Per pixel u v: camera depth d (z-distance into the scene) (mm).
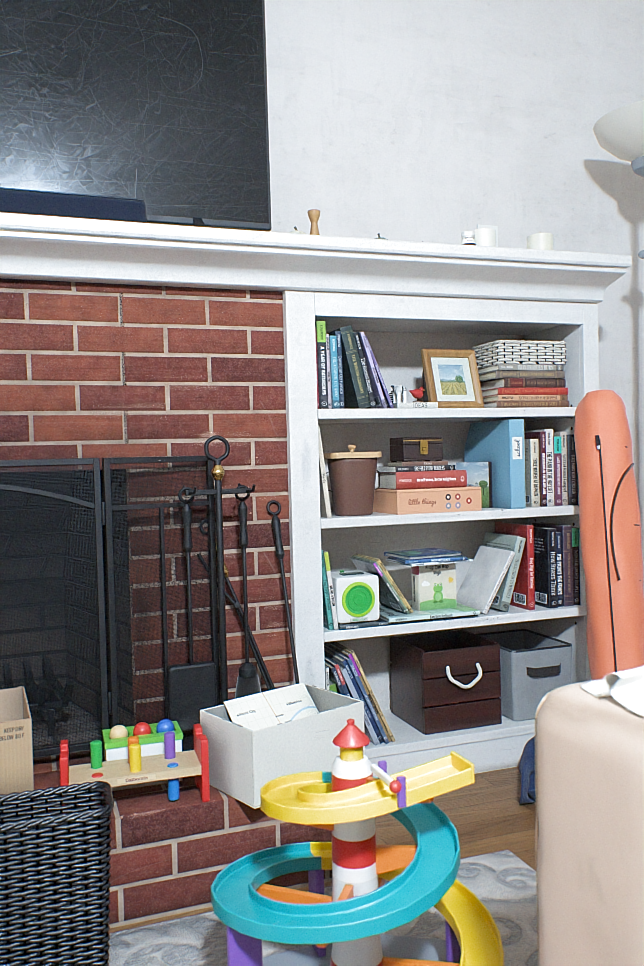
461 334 2543
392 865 1250
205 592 2019
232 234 1882
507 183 2606
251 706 1773
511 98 2605
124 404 1947
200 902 1612
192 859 1605
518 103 2614
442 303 2194
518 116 2614
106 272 1888
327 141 2407
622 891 791
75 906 1393
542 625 2579
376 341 2450
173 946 1478
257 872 1353
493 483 2359
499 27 2586
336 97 2414
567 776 858
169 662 1993
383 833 1914
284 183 2367
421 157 2507
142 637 1971
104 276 1889
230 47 2129
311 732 1658
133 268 1904
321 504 2150
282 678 2088
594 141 2709
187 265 1933
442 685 2255
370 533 2455
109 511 1848
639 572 2176
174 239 1849
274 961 1411
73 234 1786
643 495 2801
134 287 1950
